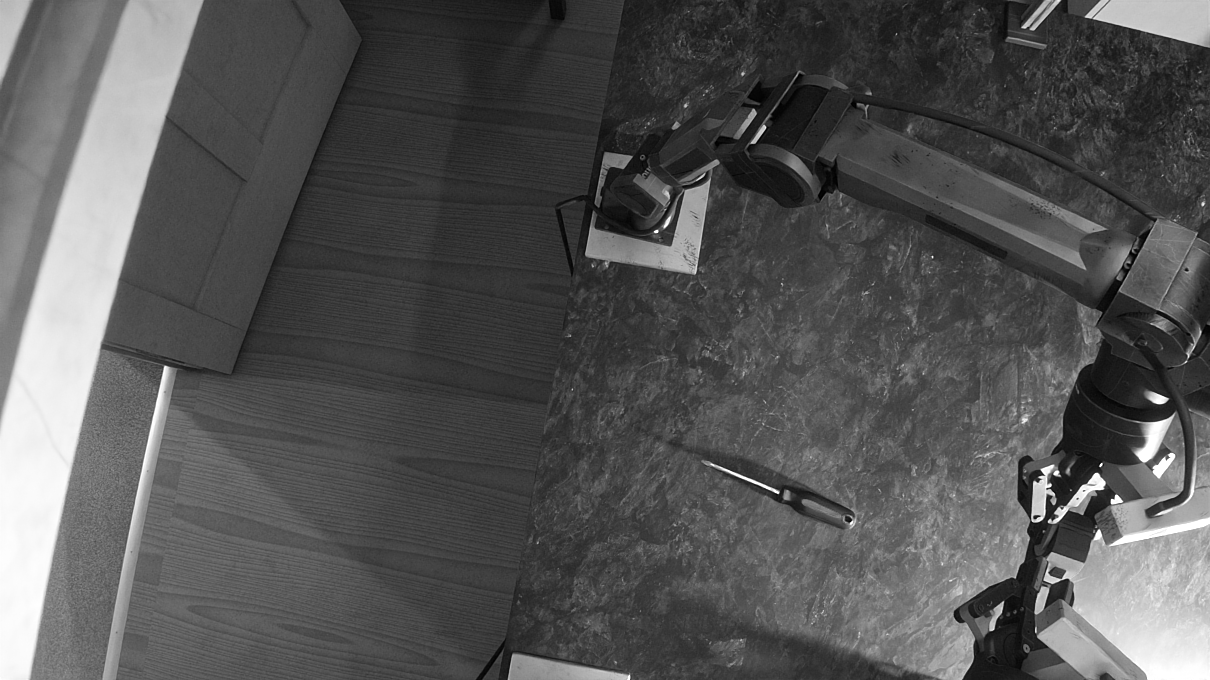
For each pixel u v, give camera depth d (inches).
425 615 67.90
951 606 35.65
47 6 3.08
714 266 38.59
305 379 71.60
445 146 75.07
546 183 74.21
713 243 38.79
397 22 77.47
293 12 64.22
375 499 69.66
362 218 74.05
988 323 37.83
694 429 37.30
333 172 74.91
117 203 3.34
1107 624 35.28
